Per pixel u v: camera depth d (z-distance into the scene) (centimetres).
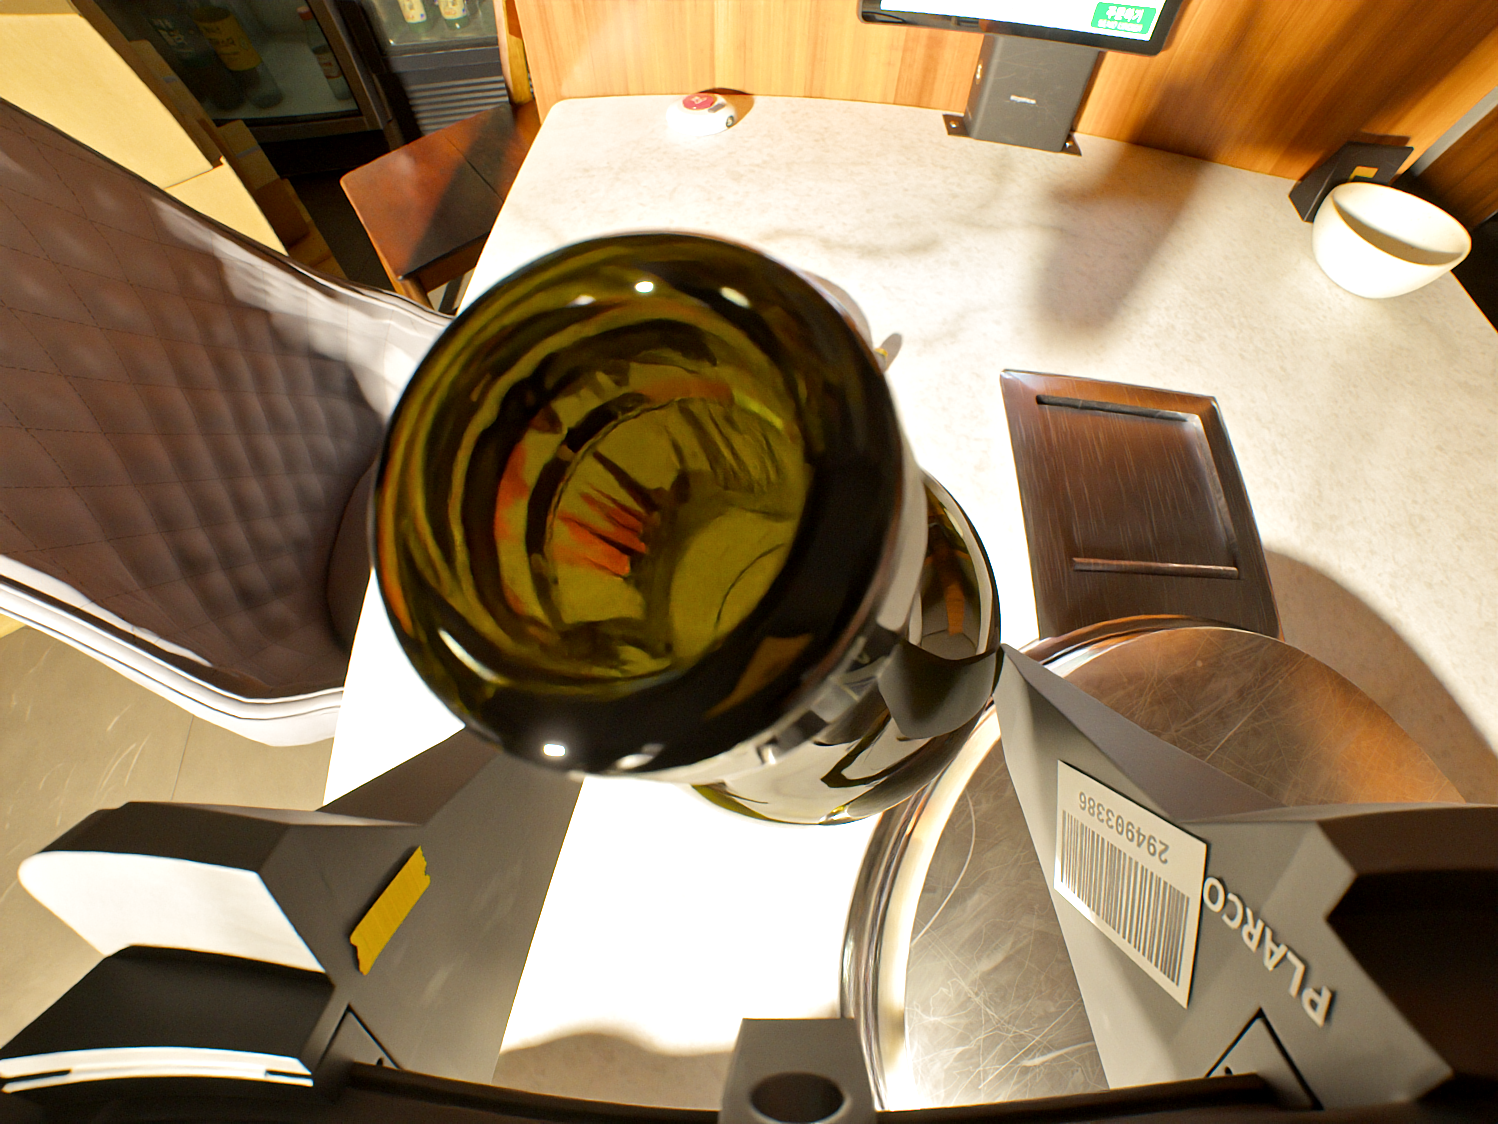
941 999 24.7
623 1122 5.3
